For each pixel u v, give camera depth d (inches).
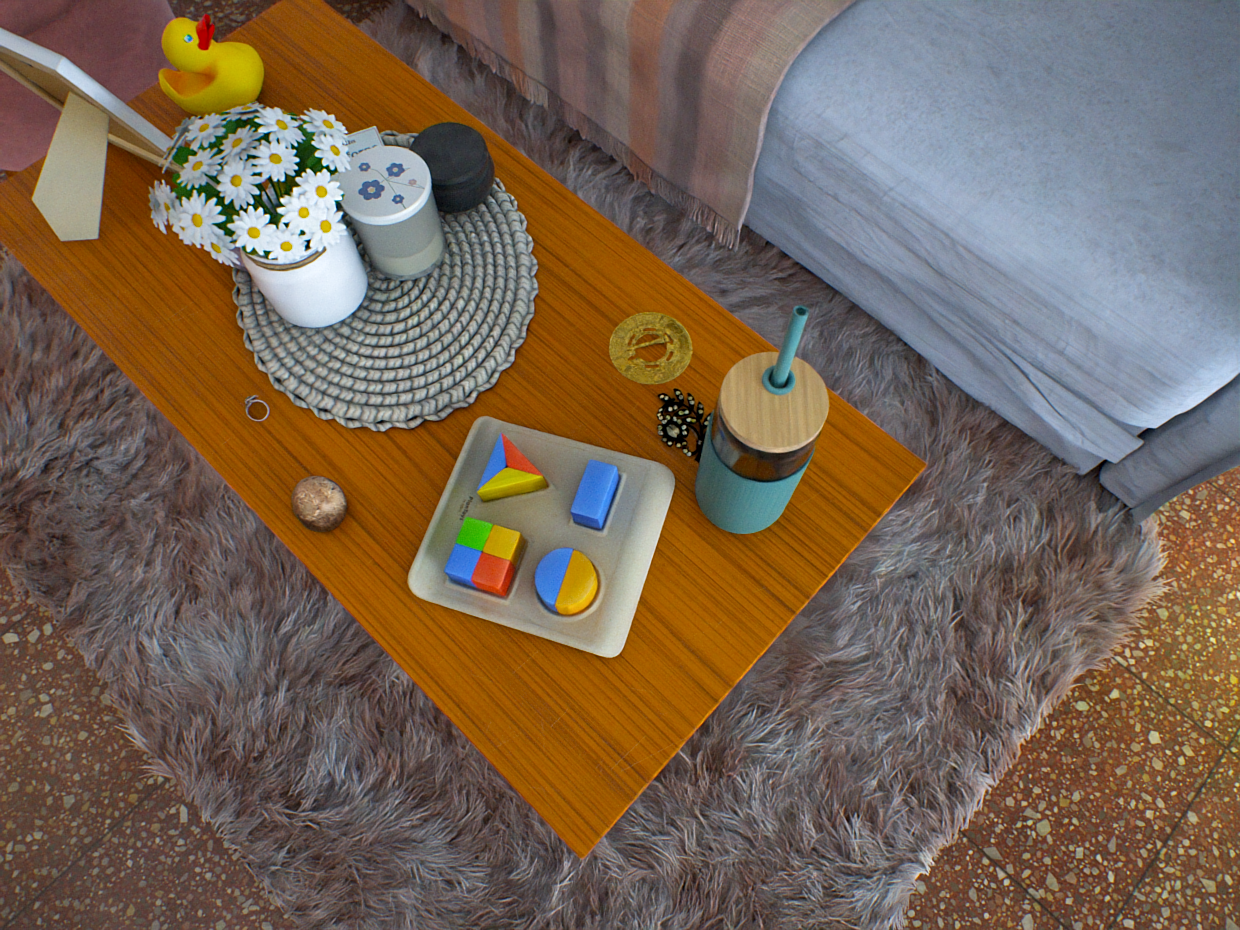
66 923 38.31
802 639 42.31
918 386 47.71
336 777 39.79
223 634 42.17
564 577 26.61
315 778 39.43
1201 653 42.63
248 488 29.62
